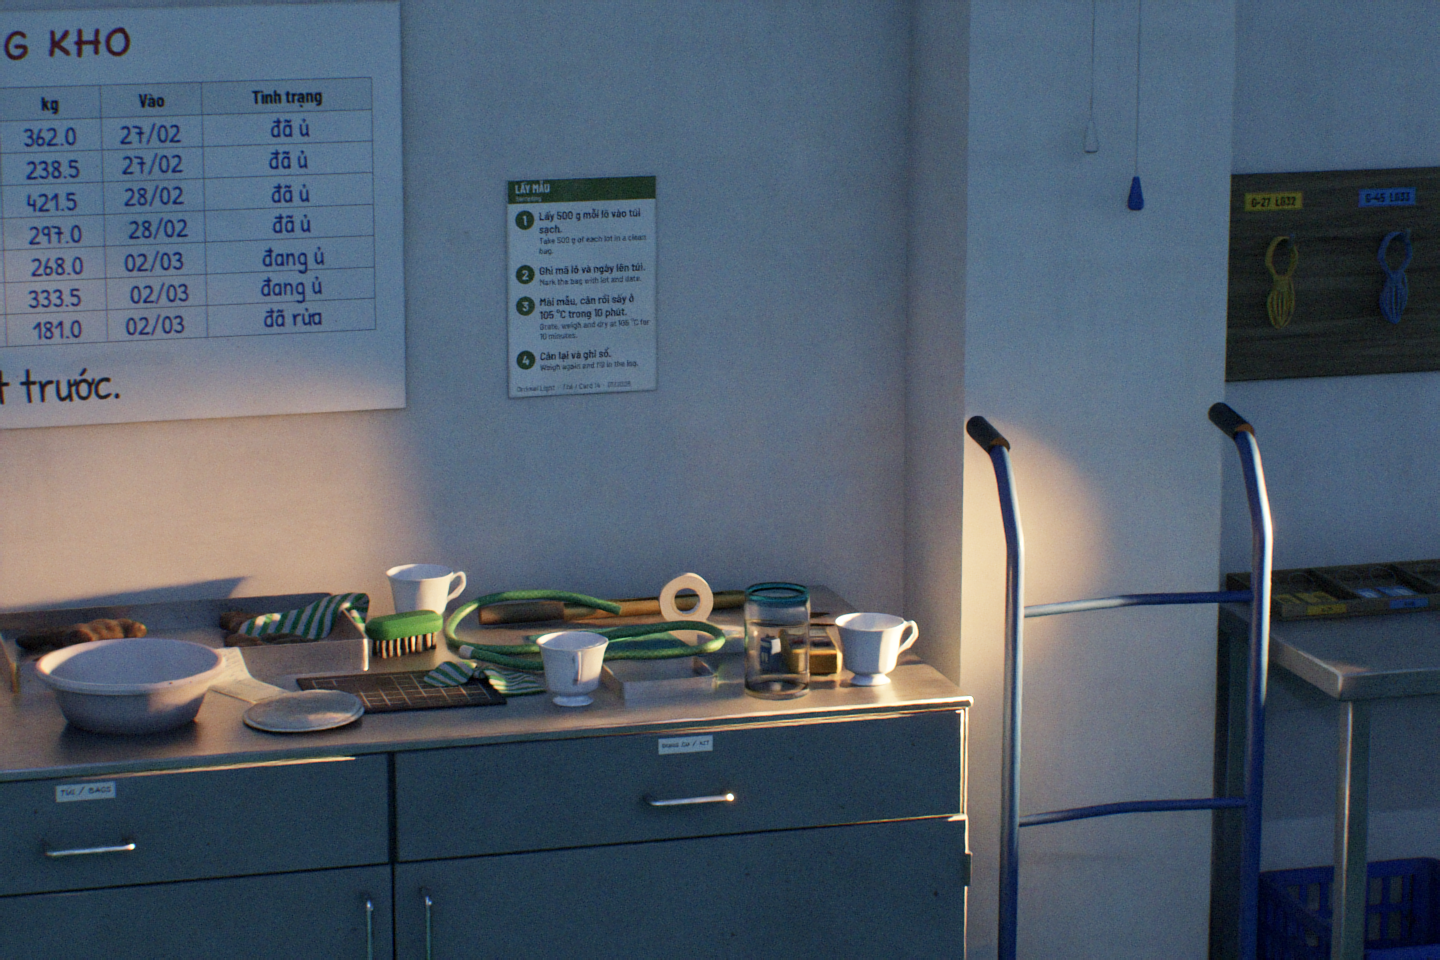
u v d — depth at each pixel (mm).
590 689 4985
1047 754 5516
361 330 5360
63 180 5205
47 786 4723
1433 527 5900
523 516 5492
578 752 4907
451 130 5354
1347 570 5779
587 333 5461
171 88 5221
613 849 4947
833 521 5625
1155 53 5353
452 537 5469
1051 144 5337
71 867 4752
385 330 5369
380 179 5326
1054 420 5419
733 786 4975
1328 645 5459
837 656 5141
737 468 5568
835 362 5578
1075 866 5564
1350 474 5843
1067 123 5337
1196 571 5525
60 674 4940
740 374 5541
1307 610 5592
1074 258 5379
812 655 5137
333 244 5325
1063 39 5311
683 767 4951
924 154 5479
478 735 4865
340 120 5294
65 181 5206
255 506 5380
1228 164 5416
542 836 4916
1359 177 5737
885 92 5519
